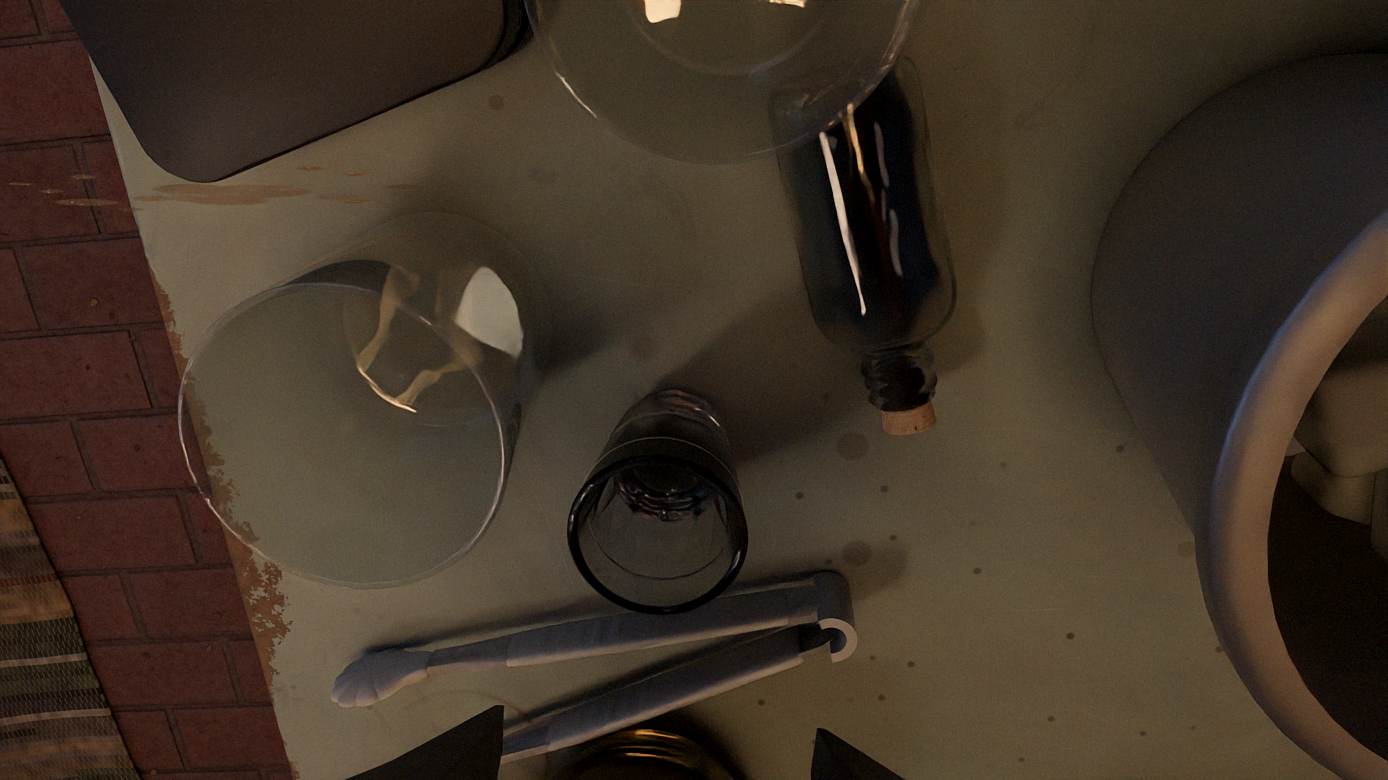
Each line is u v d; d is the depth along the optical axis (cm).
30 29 117.5
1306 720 21.1
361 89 26.7
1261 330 19.1
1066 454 34.4
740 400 34.6
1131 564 35.7
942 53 30.2
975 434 34.4
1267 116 25.8
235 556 38.2
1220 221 23.9
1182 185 27.0
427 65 26.4
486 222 33.0
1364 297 17.9
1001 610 36.7
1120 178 31.1
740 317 33.5
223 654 147.0
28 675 149.7
